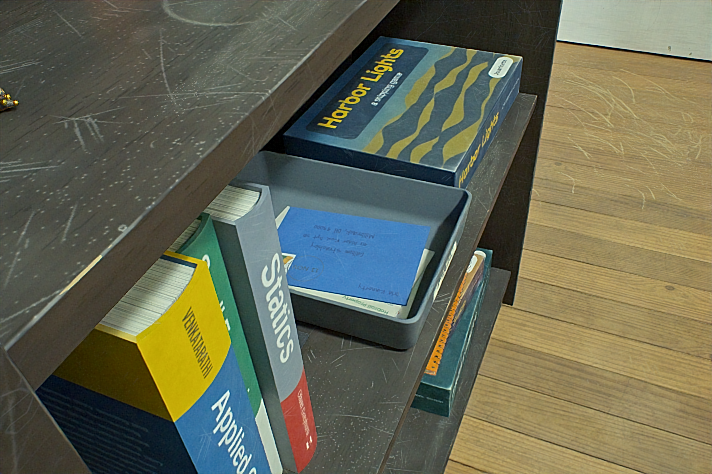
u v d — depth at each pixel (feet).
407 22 2.882
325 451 1.588
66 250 0.479
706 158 4.816
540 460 3.057
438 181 2.164
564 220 4.369
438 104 2.448
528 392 3.348
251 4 0.830
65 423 1.078
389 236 2.139
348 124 2.373
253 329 1.187
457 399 2.999
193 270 0.858
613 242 4.176
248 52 0.721
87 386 0.917
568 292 3.865
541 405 3.285
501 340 3.620
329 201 2.325
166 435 0.917
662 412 3.216
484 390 3.372
